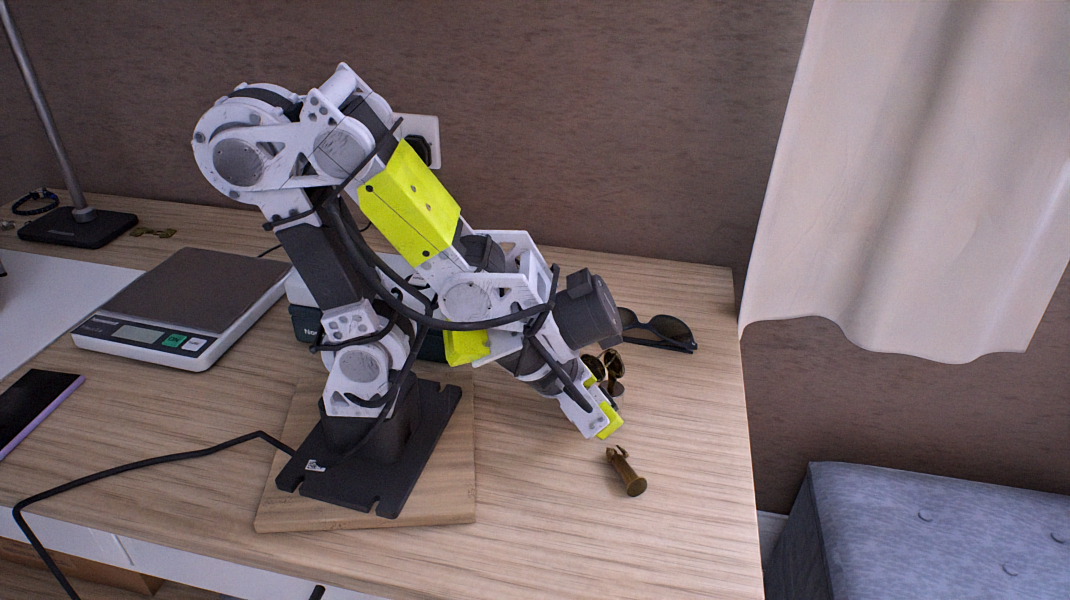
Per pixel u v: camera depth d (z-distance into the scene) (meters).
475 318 0.518
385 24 0.911
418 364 0.785
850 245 0.893
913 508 0.990
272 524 0.575
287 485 0.597
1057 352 0.970
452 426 0.676
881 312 0.864
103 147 1.144
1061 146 0.691
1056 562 0.899
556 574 0.553
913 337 0.879
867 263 0.874
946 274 0.822
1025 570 0.897
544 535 0.586
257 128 0.436
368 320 0.529
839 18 0.710
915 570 0.890
